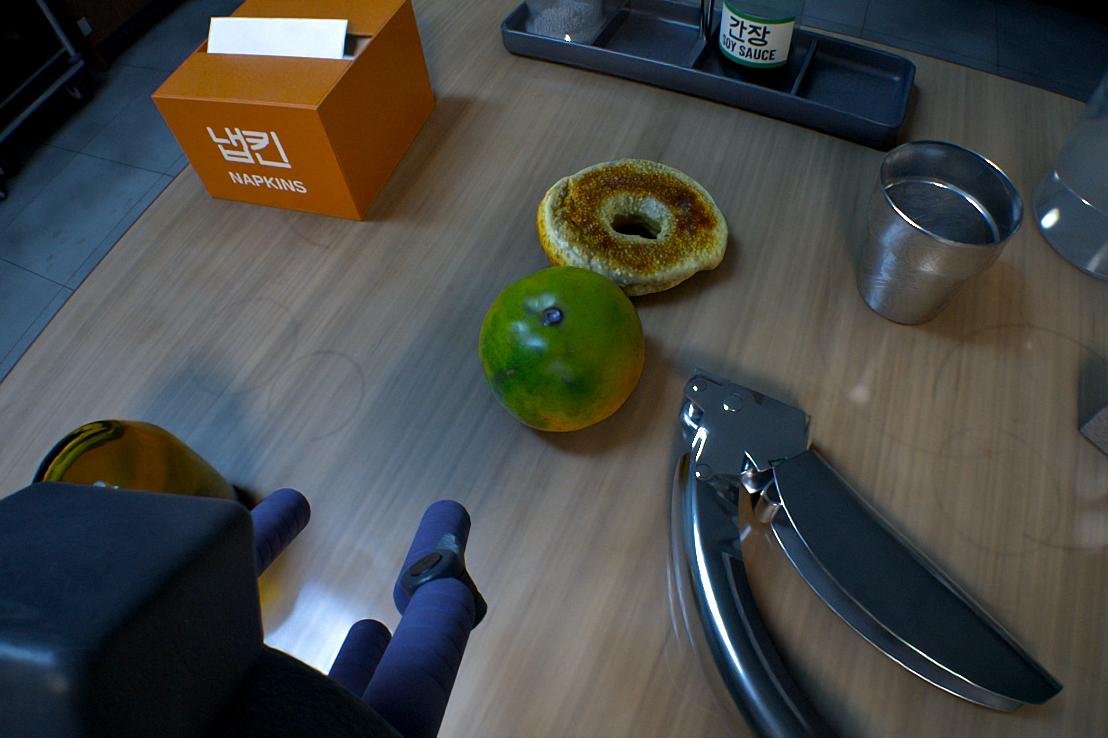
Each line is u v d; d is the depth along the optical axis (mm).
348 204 417
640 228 407
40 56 1728
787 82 466
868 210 329
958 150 321
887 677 266
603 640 286
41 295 1484
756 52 434
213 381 373
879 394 336
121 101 1896
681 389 347
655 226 385
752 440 295
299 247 422
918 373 341
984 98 457
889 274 331
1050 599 274
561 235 368
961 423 324
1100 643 260
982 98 457
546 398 298
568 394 297
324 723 79
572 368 293
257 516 171
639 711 269
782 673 239
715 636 251
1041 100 454
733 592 258
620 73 481
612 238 368
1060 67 1664
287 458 344
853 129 426
